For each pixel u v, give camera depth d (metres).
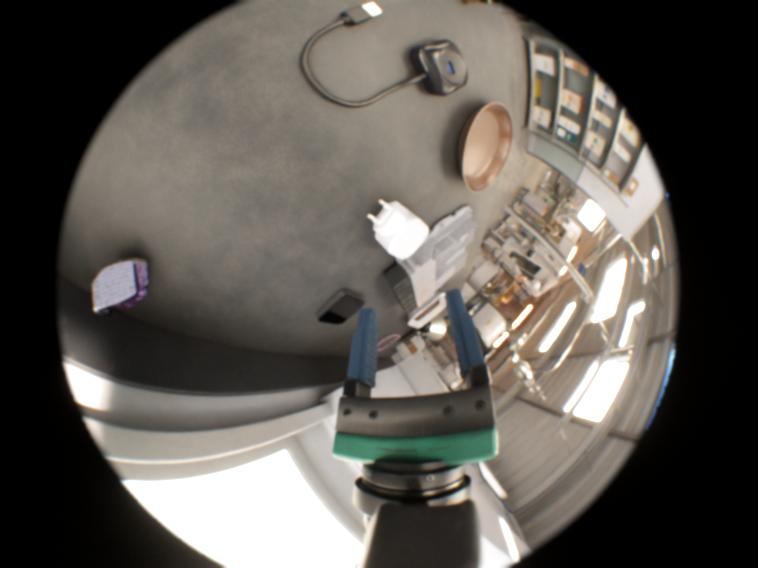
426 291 0.371
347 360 0.587
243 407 0.177
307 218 0.152
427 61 0.055
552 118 0.660
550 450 0.799
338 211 0.165
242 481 0.127
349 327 0.402
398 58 0.058
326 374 0.413
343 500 0.208
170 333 0.123
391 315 0.500
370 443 0.060
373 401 0.075
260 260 0.155
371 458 0.054
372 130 0.113
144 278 0.063
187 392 0.105
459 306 0.100
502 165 0.195
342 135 0.107
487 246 3.235
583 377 1.275
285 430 0.190
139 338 0.074
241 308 0.183
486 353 2.572
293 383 0.289
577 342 2.140
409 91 0.089
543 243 2.217
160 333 0.107
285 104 0.067
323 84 0.066
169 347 0.112
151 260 0.074
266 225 0.134
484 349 2.591
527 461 0.979
